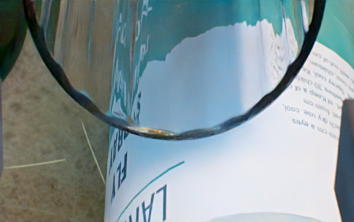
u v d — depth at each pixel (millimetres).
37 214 378
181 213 230
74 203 375
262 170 232
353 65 276
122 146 266
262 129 240
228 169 233
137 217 241
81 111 350
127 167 257
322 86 256
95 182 369
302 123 244
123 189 254
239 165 233
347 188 104
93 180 369
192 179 235
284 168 233
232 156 235
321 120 248
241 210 224
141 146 255
